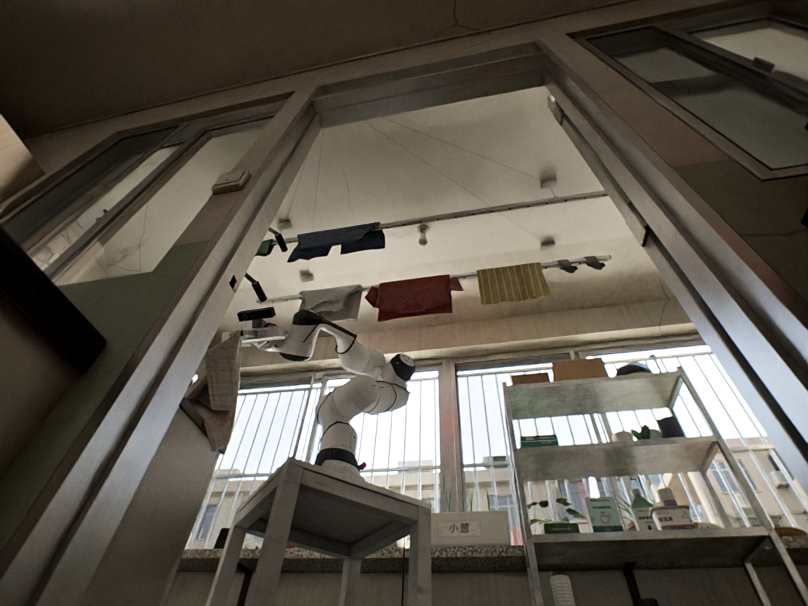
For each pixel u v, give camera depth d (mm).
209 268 903
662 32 1544
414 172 2513
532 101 2216
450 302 2617
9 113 2503
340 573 2125
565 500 2047
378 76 1833
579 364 2222
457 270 2966
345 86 1867
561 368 2231
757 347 552
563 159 2409
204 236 980
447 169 2489
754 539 1517
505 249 2830
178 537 914
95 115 2486
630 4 1874
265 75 2297
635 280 2936
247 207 1097
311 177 2569
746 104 982
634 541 1577
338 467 1141
